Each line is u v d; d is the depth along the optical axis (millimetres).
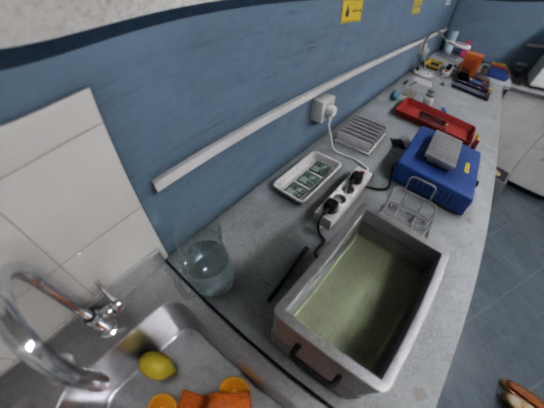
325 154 955
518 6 1814
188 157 554
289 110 738
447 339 495
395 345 347
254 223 737
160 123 457
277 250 676
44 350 215
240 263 650
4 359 387
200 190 641
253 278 621
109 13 288
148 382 573
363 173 814
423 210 766
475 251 654
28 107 271
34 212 330
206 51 448
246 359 492
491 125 1195
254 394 566
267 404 549
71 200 375
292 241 695
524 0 1780
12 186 290
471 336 1254
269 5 492
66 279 427
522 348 1189
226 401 514
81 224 410
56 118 300
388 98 1324
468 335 1259
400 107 1204
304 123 879
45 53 258
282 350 490
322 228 724
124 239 508
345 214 758
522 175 1988
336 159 935
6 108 254
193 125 522
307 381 459
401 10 1058
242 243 691
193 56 433
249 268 640
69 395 432
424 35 1622
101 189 414
